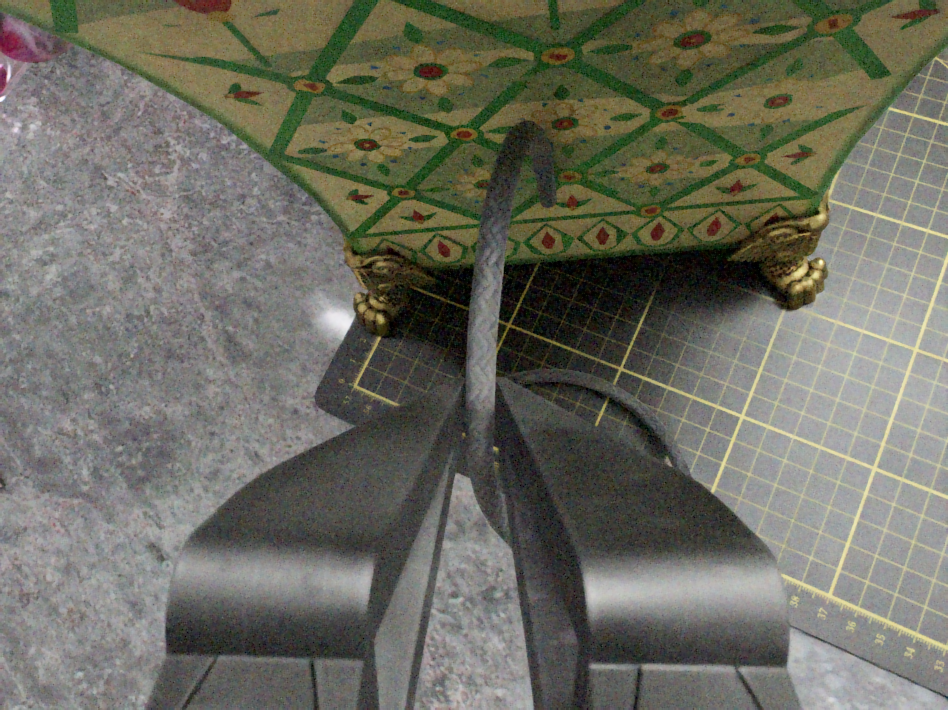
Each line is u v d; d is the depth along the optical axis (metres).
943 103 0.311
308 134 0.198
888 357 0.285
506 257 0.283
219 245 0.353
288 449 0.317
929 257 0.293
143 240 0.361
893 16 0.153
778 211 0.250
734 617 0.070
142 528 0.318
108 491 0.326
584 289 0.313
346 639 0.070
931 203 0.299
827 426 0.281
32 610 0.316
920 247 0.295
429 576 0.114
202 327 0.341
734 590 0.071
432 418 0.116
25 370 0.351
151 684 0.298
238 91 0.174
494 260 0.132
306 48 0.156
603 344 0.305
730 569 0.072
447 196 0.238
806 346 0.291
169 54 0.155
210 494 0.317
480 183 0.230
